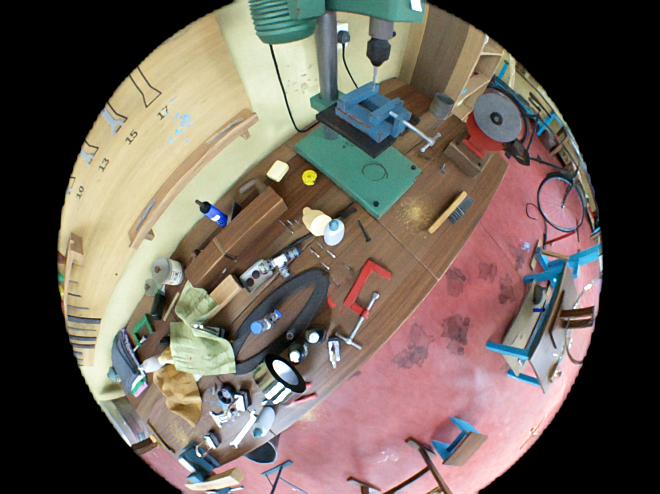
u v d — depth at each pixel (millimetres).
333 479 1074
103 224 267
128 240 370
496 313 1280
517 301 1283
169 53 130
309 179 563
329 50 274
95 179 185
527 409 1039
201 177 484
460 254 1376
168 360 436
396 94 649
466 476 930
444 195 561
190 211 538
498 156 590
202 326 406
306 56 386
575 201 1438
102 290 342
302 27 163
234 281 506
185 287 535
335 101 419
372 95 372
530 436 853
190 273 479
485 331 1262
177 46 128
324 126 522
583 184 1232
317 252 542
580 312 484
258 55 301
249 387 482
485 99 319
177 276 512
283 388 369
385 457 1109
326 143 570
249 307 522
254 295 528
